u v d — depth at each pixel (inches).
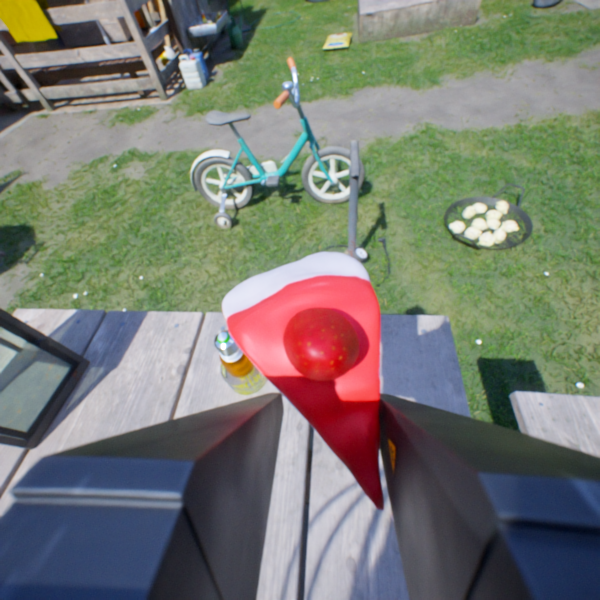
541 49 103.78
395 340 17.12
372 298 4.36
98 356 19.32
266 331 4.39
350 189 45.53
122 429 16.28
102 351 19.50
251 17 192.11
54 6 184.23
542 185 65.31
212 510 1.98
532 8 125.94
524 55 102.24
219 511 2.10
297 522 12.80
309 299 4.47
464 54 110.64
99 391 17.83
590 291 48.58
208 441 2.14
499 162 71.13
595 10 113.93
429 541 2.36
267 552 12.36
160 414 16.48
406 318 17.85
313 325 3.25
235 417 3.00
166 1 122.06
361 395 4.14
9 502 14.98
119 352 19.28
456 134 80.98
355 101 102.24
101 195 87.72
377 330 4.21
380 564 11.71
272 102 111.53
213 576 1.99
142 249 70.62
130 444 2.06
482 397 41.93
